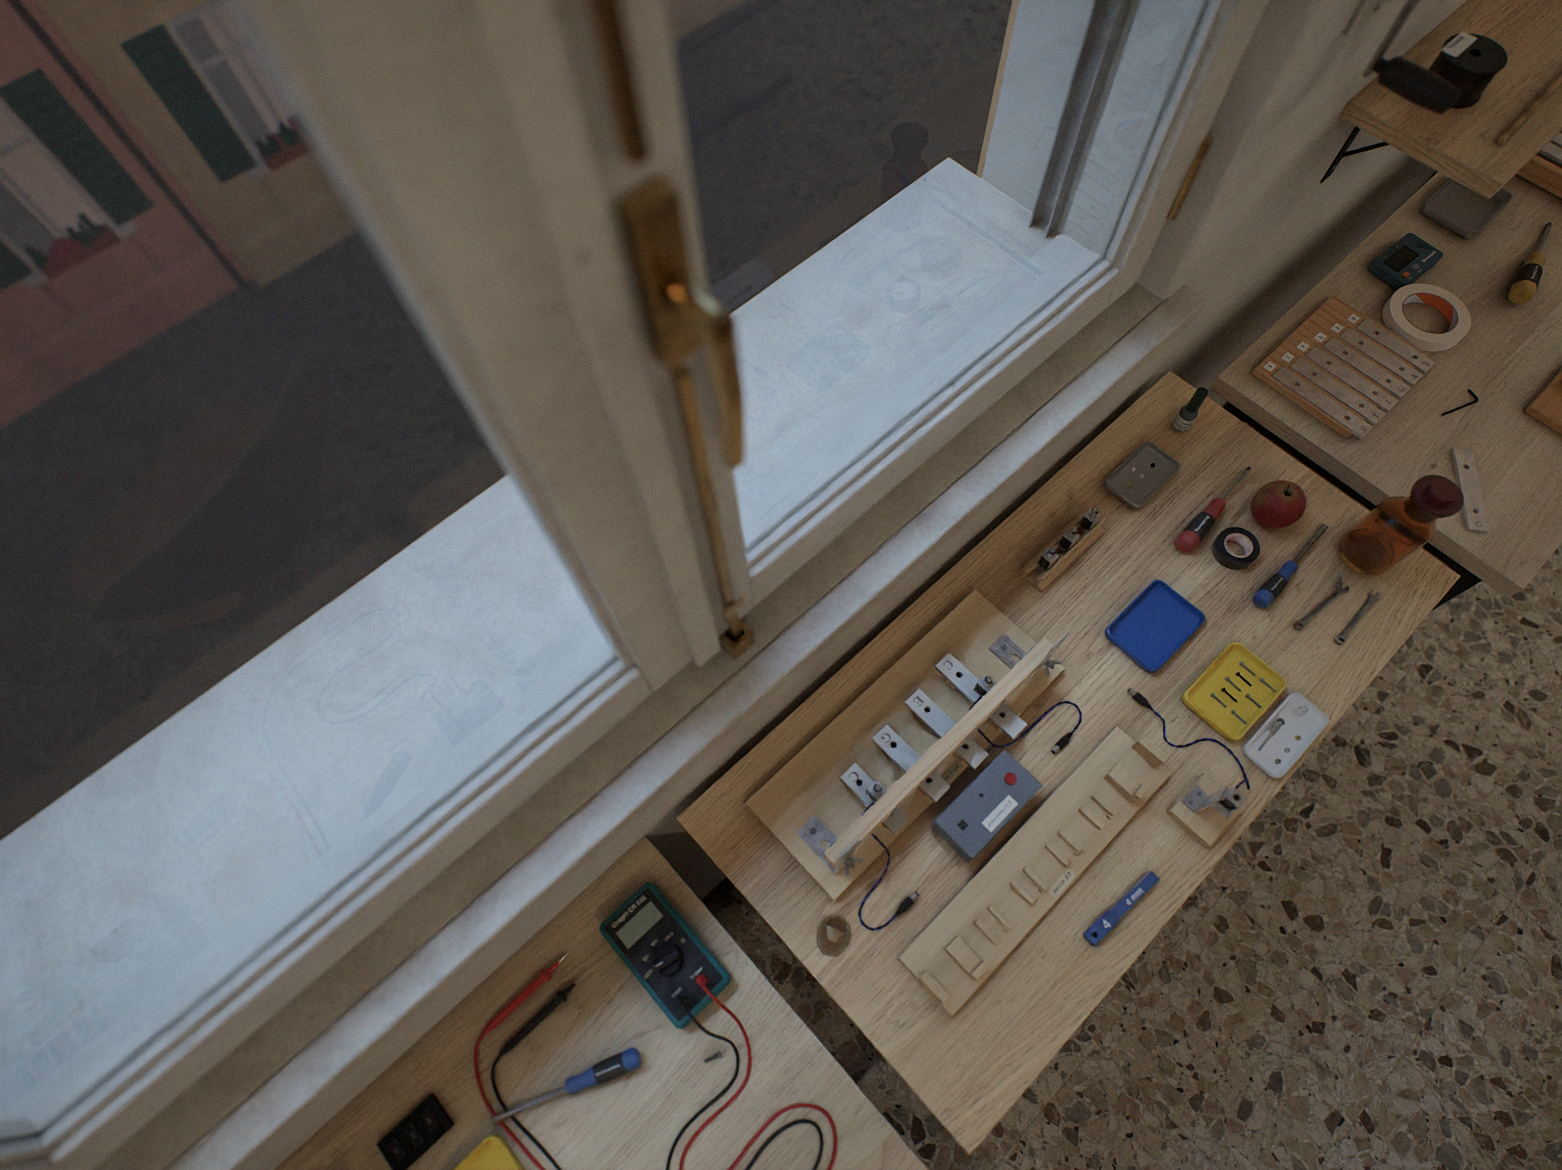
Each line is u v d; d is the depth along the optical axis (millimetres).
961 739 953
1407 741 1837
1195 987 1653
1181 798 994
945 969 927
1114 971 932
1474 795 1789
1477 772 1808
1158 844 985
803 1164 884
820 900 967
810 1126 897
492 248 340
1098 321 1011
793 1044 928
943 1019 917
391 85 272
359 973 740
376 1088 919
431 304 351
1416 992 1643
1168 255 976
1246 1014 1633
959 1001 914
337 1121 907
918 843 990
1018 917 947
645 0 313
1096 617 1099
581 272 367
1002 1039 908
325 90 270
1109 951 941
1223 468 1185
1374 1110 1567
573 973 960
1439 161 954
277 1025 725
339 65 258
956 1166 1544
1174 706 1050
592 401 449
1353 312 1275
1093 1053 1611
